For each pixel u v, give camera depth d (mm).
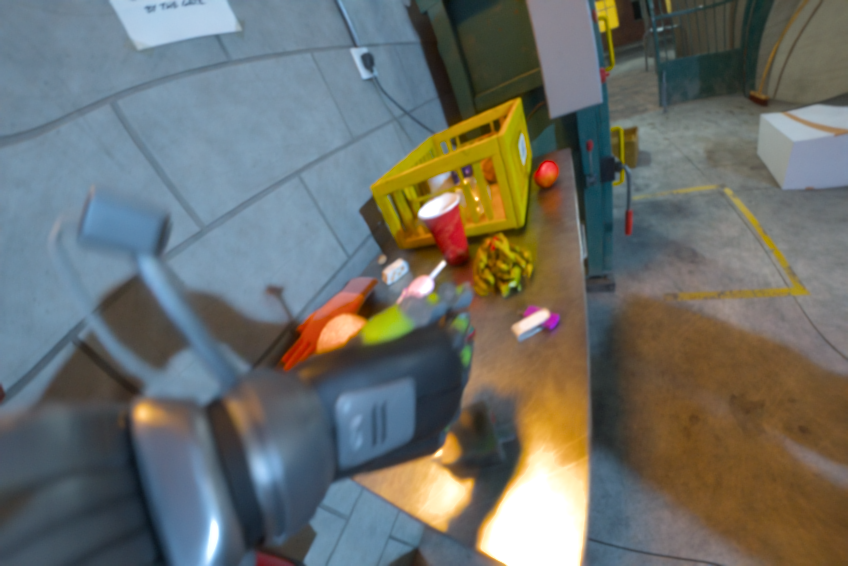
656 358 907
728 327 824
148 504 56
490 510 181
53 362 221
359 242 671
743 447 557
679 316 971
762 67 1693
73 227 61
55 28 206
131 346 297
